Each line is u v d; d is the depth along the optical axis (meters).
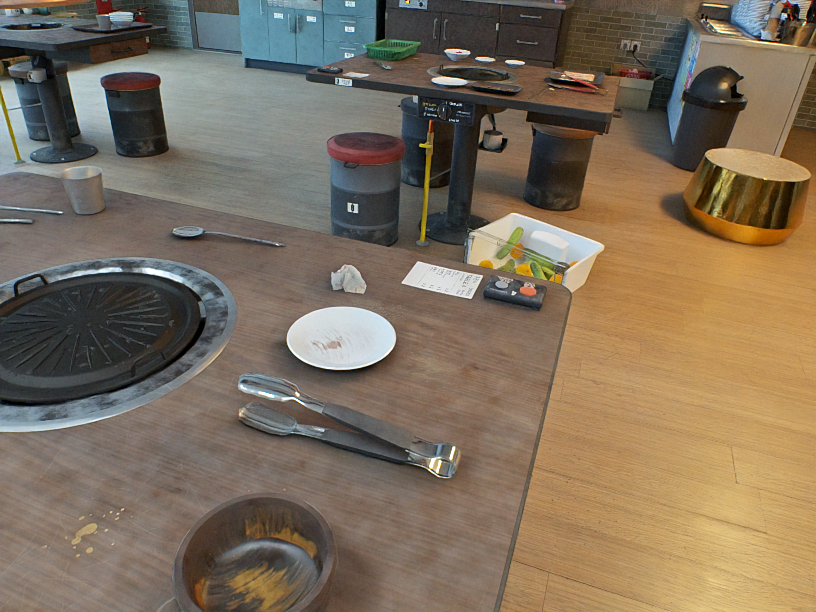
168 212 1.082
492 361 0.744
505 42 4.984
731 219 2.824
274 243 0.984
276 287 0.871
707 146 3.706
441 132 3.123
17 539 0.489
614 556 1.327
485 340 0.783
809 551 1.357
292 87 5.321
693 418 1.747
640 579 1.279
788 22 3.637
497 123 4.599
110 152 3.534
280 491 0.551
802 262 2.736
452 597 0.470
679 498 1.481
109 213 1.065
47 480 0.544
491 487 0.570
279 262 0.938
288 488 0.555
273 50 5.798
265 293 0.855
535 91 2.216
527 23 4.851
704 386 1.883
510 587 1.250
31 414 0.614
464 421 0.647
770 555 1.345
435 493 0.560
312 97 5.019
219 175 3.282
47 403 0.741
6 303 0.791
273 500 0.470
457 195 2.687
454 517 0.537
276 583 0.460
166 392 0.659
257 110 4.551
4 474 0.547
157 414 0.629
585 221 3.002
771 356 2.049
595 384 1.863
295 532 0.482
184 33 6.775
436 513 0.540
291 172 3.382
